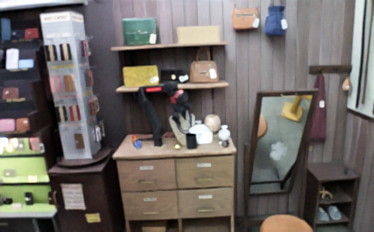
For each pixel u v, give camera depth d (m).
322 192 2.137
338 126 2.221
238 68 2.078
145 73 1.956
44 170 2.114
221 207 1.895
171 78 1.984
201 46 2.029
